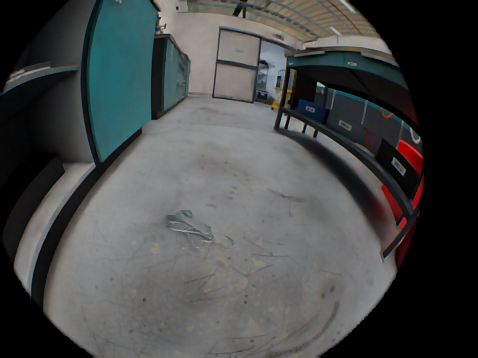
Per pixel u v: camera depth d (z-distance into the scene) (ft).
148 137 2.639
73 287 0.359
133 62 1.430
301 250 0.888
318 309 0.358
